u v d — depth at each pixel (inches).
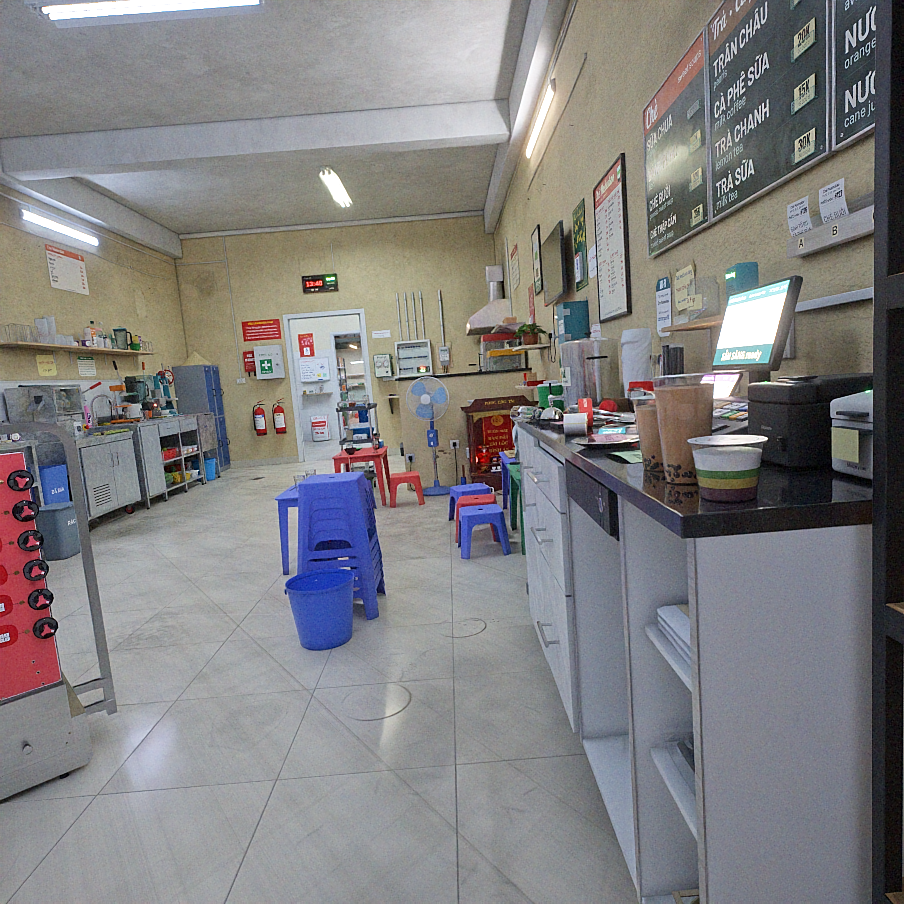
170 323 329.50
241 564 154.86
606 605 62.53
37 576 68.54
